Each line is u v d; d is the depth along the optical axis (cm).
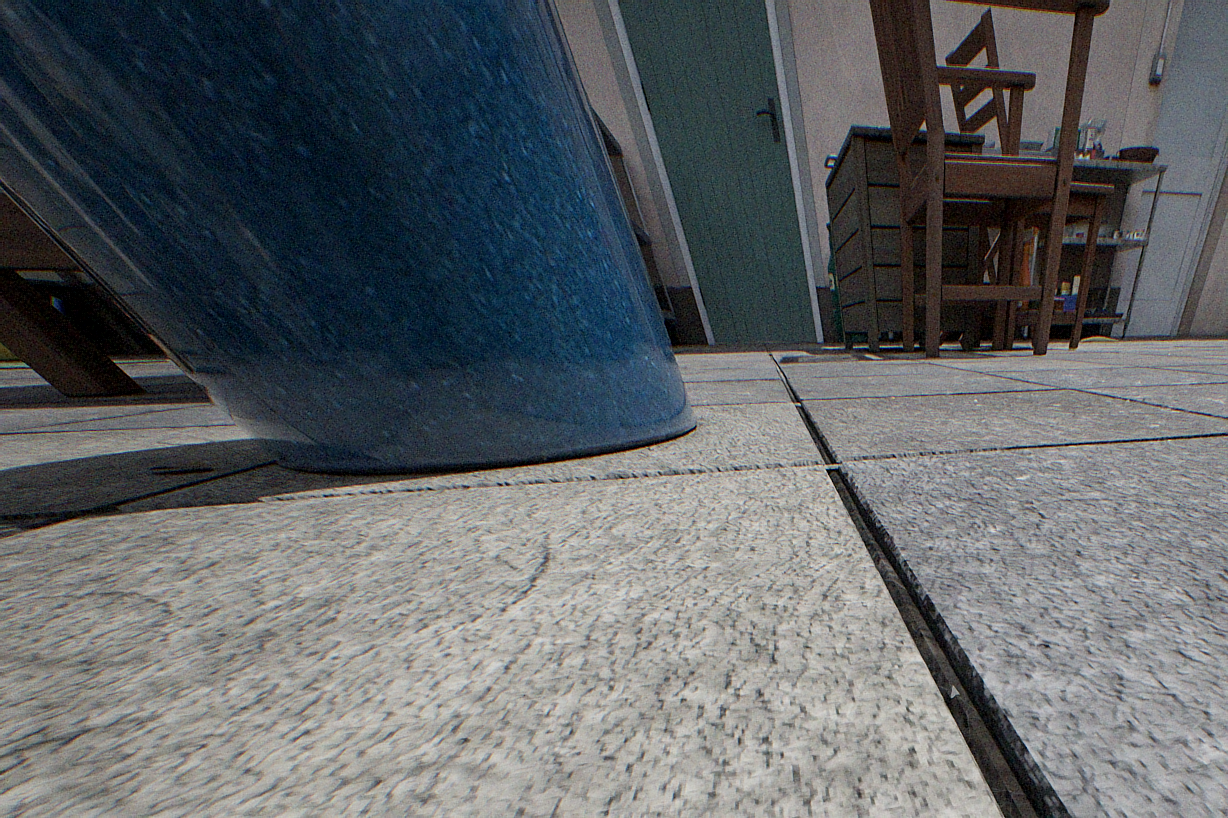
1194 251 393.7
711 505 24.6
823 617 14.8
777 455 34.3
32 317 67.3
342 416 27.8
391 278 24.9
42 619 15.1
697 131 272.5
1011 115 144.9
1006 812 9.6
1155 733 10.3
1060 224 132.4
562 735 10.6
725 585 16.8
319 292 24.3
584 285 30.5
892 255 167.5
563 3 234.2
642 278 35.4
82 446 39.9
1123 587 16.1
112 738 10.6
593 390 32.8
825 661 12.9
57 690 12.1
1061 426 42.6
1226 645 13.1
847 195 168.8
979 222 161.2
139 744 10.5
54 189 21.3
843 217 182.4
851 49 266.0
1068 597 15.5
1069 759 9.7
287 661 13.1
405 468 30.2
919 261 170.6
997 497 24.8
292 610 15.5
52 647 13.7
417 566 18.4
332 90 21.1
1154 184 357.0
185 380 100.2
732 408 55.9
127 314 26.0
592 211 30.1
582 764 9.9
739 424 46.0
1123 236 346.5
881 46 131.1
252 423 28.9
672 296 318.3
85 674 12.6
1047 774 9.4
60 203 21.6
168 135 20.2
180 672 12.7
